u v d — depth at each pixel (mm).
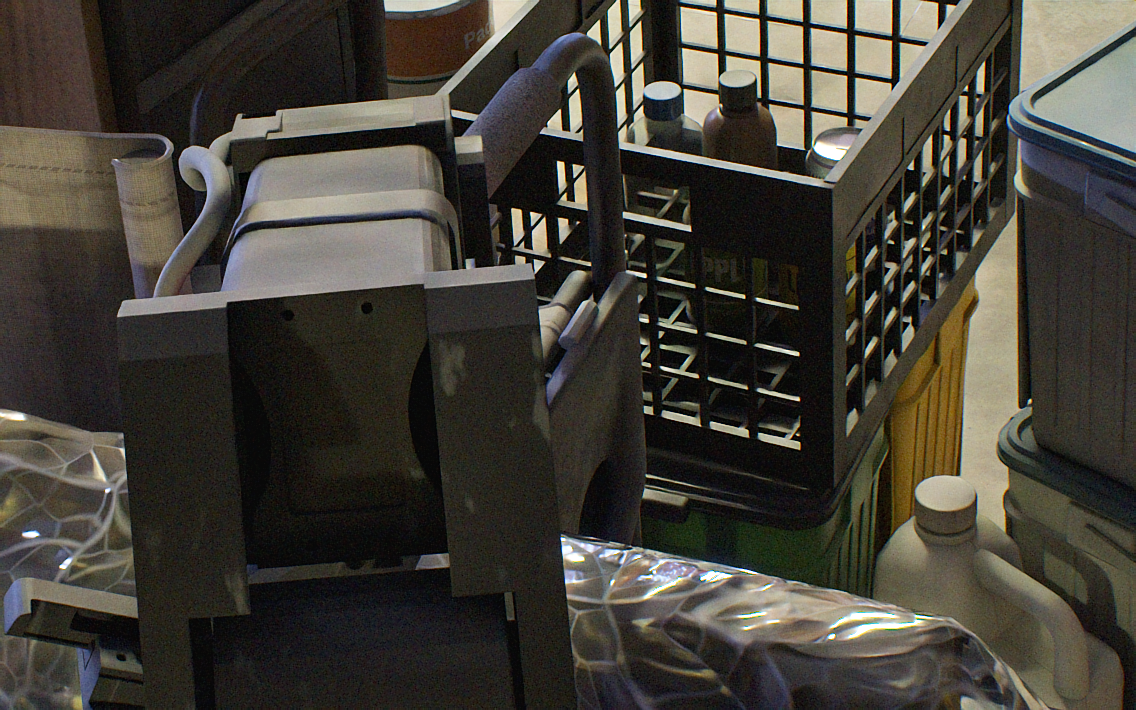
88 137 1244
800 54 3372
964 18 2250
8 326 1315
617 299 1759
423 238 655
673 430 2259
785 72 3342
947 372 2499
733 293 2162
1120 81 2097
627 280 1774
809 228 2085
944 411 2523
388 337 591
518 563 572
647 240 2171
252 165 781
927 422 2473
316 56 2191
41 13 2016
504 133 1591
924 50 2204
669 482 2243
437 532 600
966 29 2261
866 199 2138
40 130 1251
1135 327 2090
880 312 2227
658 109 2340
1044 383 2191
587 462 1748
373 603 583
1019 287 2170
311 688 571
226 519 577
